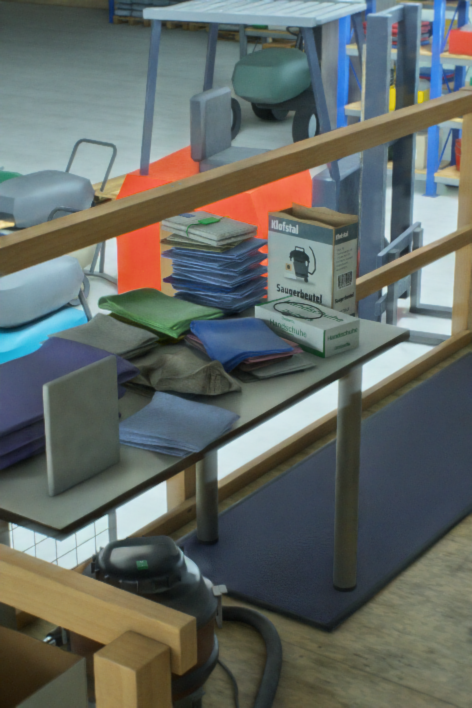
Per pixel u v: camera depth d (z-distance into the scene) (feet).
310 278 11.023
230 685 10.365
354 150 14.165
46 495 8.250
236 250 11.171
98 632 6.630
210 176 12.282
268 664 10.409
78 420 8.260
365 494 13.316
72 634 9.775
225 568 11.977
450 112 15.793
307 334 10.472
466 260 17.138
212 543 12.350
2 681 8.884
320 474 13.733
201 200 12.134
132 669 6.178
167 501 13.034
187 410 9.231
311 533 12.576
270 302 10.933
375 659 10.684
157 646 6.351
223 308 11.312
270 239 11.204
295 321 10.542
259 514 12.928
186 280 11.436
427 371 16.413
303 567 11.993
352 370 10.356
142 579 9.516
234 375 10.072
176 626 6.316
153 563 9.698
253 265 11.433
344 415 11.004
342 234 10.818
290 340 10.642
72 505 8.125
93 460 8.458
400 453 14.195
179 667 6.369
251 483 13.595
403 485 13.497
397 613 11.314
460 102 15.952
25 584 6.846
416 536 12.487
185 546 12.331
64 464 8.240
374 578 11.782
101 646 9.491
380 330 10.987
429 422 14.941
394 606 11.417
